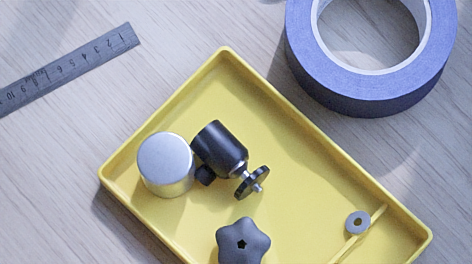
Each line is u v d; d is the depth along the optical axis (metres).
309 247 0.943
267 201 0.951
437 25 0.934
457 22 0.934
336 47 0.982
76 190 0.959
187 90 0.966
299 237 0.945
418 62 0.927
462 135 0.964
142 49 0.985
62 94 0.977
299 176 0.956
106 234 0.951
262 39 0.985
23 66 0.983
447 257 0.942
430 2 0.938
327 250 0.942
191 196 0.953
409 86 0.923
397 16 0.987
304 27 0.935
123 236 0.950
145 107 0.974
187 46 0.985
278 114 0.967
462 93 0.972
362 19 0.987
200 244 0.945
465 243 0.944
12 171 0.964
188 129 0.966
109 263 0.946
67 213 0.955
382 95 0.922
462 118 0.967
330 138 0.965
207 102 0.971
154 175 0.914
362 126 0.967
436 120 0.967
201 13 0.991
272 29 0.987
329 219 0.947
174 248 0.925
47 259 0.947
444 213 0.950
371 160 0.960
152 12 0.992
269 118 0.967
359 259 0.940
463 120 0.967
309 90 0.961
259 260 0.923
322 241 0.944
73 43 0.987
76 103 0.975
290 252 0.942
